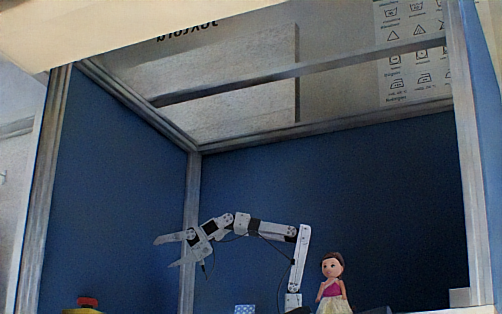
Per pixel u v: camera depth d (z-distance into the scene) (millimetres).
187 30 452
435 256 1530
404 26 2393
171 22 442
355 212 1662
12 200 3118
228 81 1633
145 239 1673
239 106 2356
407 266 1552
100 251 1504
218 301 1742
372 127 1727
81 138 1504
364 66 2411
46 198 1332
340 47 2488
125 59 2980
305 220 1716
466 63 1009
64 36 459
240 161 1871
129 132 1679
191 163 1914
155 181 1754
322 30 2553
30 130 3210
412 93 2282
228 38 2750
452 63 1020
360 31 2474
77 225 1446
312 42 2553
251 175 1838
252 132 1851
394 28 2409
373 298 1561
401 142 1674
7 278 2951
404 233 1585
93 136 1545
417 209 1592
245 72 2399
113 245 1551
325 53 2508
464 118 986
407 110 1665
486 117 1089
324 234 1678
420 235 1565
